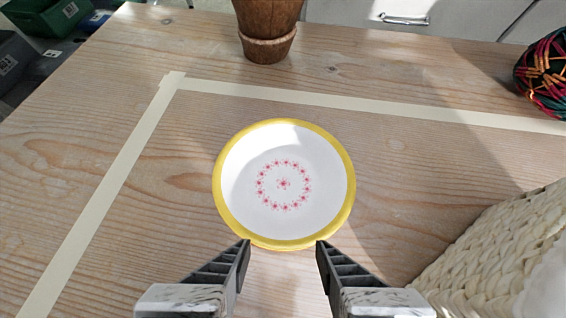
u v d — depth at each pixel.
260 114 0.438
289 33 0.454
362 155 0.394
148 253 0.308
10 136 0.402
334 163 0.344
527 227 0.213
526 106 0.460
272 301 0.282
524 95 0.447
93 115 0.430
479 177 0.375
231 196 0.315
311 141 0.368
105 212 0.335
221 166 0.326
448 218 0.339
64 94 0.456
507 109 0.455
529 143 0.413
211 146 0.398
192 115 0.434
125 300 0.280
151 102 0.449
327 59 0.528
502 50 0.555
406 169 0.381
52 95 0.454
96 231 0.321
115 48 0.535
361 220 0.335
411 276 0.299
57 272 0.294
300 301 0.282
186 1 1.993
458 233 0.328
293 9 0.391
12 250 0.307
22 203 0.341
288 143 0.380
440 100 0.465
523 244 0.187
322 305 0.281
